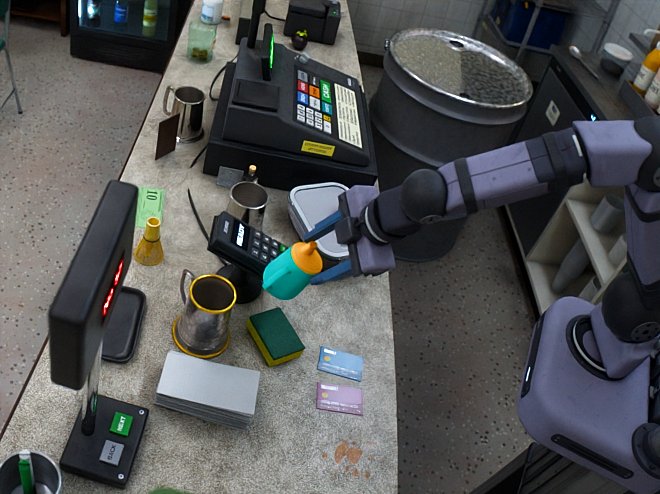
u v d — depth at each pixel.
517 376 1.653
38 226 2.464
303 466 0.745
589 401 0.560
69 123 3.130
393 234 0.682
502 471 0.903
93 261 0.534
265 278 0.903
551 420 0.563
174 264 1.130
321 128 1.246
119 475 0.730
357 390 0.851
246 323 0.997
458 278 2.099
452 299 2.008
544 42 2.683
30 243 2.376
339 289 1.052
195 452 0.783
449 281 2.091
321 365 0.904
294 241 1.173
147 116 1.586
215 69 1.809
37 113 3.210
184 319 0.943
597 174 0.505
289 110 1.284
